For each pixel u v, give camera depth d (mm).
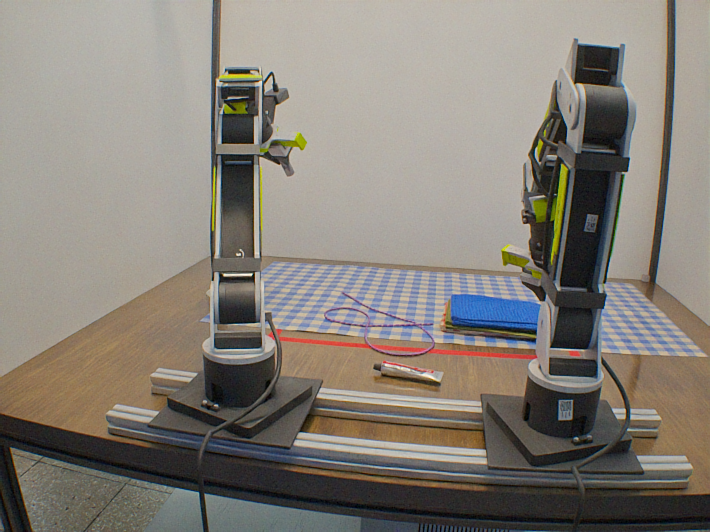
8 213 840
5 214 833
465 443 716
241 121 801
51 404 764
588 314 641
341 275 1520
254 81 823
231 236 786
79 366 900
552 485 611
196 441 681
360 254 1677
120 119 1159
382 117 1578
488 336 1099
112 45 1091
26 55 836
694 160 1273
